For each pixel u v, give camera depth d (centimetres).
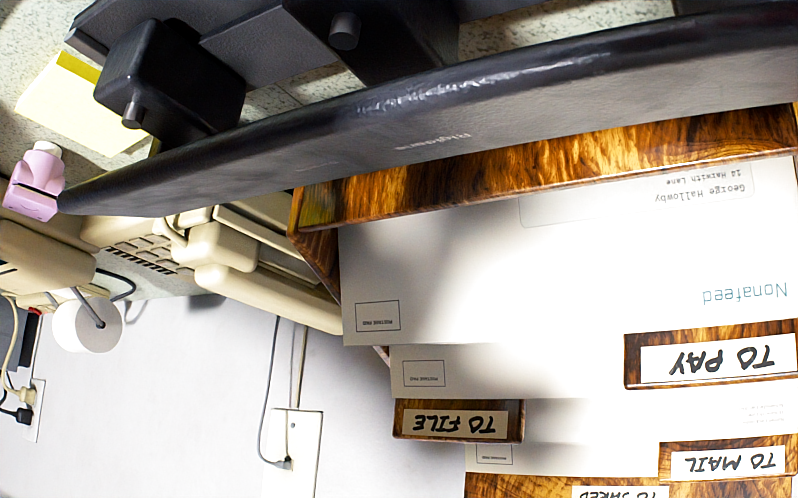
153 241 42.0
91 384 82.2
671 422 32.2
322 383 59.6
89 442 78.0
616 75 12.2
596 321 26.3
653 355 24.7
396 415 36.8
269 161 18.0
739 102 14.6
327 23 17.5
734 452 29.9
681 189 24.6
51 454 83.1
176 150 18.5
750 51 10.6
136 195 20.9
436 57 19.0
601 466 38.5
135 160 38.2
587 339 31.0
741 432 29.9
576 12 22.5
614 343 30.2
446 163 27.7
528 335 27.9
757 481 32.7
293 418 59.3
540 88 13.0
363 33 17.8
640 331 25.4
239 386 65.5
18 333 93.3
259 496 58.7
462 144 18.2
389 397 55.1
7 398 98.4
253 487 59.5
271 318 66.4
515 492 41.5
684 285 24.3
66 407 84.4
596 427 34.6
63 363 89.0
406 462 51.7
